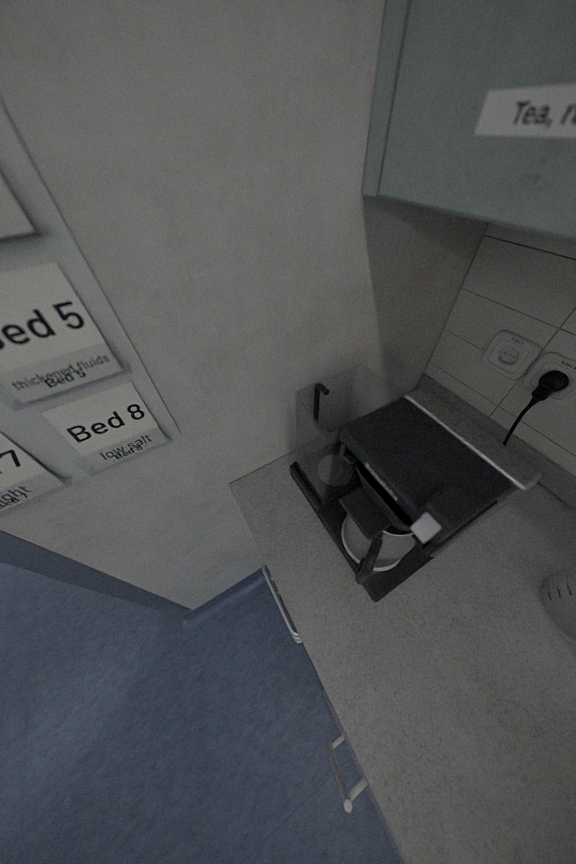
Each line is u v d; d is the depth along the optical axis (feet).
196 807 2.875
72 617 4.027
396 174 0.984
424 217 1.402
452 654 1.400
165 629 3.882
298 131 0.913
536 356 1.699
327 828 2.755
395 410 1.217
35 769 3.094
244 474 2.139
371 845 2.681
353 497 1.186
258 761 3.059
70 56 0.617
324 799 2.871
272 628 3.835
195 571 2.904
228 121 0.813
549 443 1.860
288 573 1.678
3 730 3.305
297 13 0.744
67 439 1.174
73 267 0.841
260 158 0.908
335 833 2.734
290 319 1.395
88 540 1.720
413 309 1.855
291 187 1.010
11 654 3.777
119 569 2.123
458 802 1.106
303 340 1.534
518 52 0.628
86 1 0.585
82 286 0.882
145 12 0.629
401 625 1.487
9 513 1.307
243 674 3.536
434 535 0.877
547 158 0.653
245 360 1.421
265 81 0.798
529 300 1.645
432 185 0.895
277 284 1.234
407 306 1.802
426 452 1.065
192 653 3.696
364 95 0.940
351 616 1.523
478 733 1.223
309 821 2.787
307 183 1.028
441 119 0.804
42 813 2.894
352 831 2.738
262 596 4.092
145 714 3.339
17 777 3.062
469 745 1.202
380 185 1.054
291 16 0.742
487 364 1.974
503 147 0.712
